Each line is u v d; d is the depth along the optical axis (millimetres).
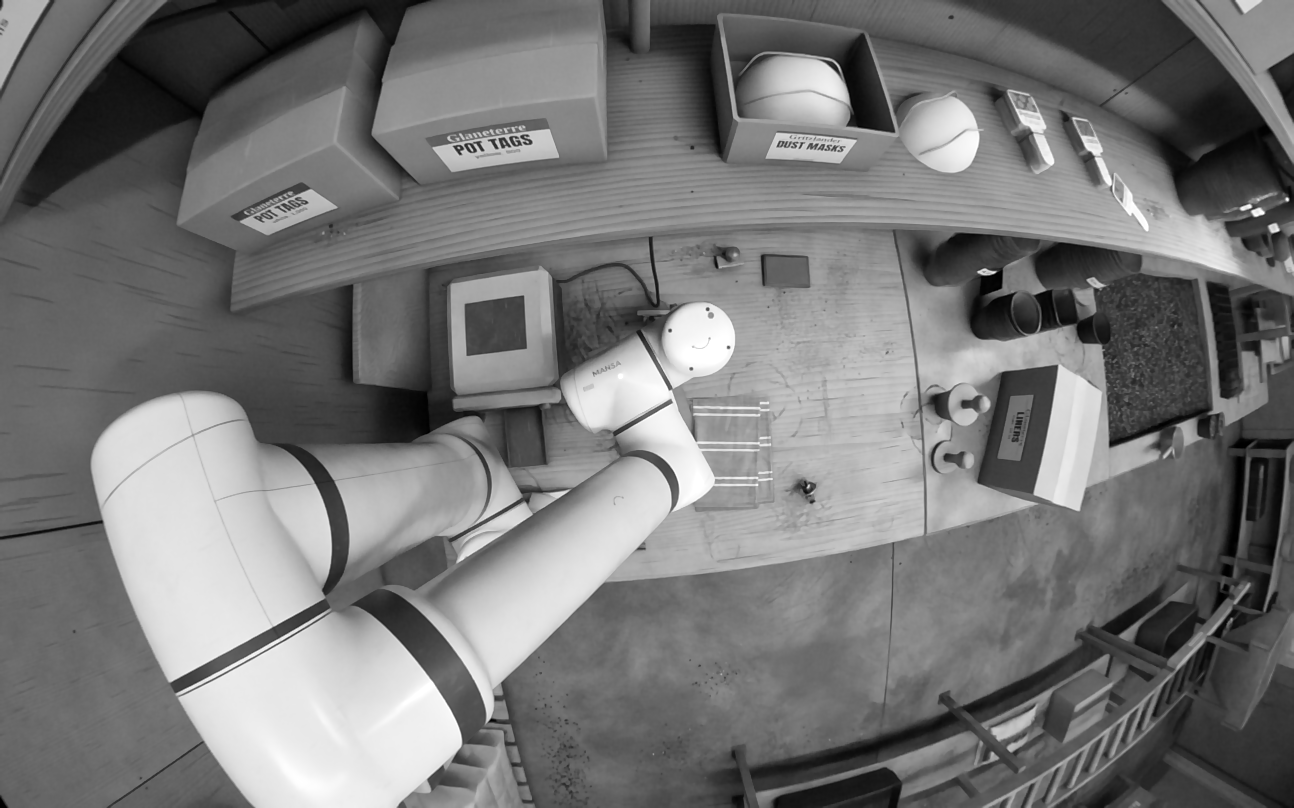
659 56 431
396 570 1854
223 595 157
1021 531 1854
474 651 271
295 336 610
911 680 1830
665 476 578
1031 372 895
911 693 1827
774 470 1013
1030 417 865
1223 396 992
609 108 429
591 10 320
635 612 1849
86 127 155
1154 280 1111
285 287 423
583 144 389
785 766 1816
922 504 1009
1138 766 1743
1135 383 1061
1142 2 182
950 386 1019
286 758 140
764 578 1853
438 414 1018
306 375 637
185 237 361
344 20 302
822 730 1823
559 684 1836
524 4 321
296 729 152
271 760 135
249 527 190
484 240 424
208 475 177
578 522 433
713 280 1028
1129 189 429
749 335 1023
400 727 201
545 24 319
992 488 993
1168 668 1062
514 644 314
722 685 1835
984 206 426
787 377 1020
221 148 297
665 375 656
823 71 361
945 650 1834
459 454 654
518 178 426
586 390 651
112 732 321
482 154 384
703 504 1006
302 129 297
